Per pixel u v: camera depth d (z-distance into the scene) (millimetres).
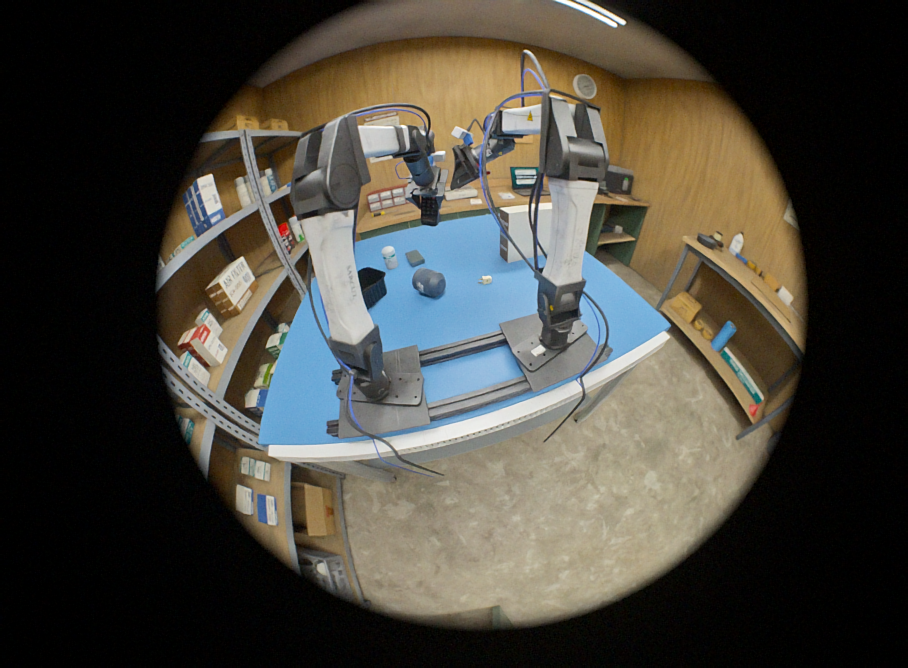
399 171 1593
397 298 674
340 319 273
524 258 397
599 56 919
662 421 1004
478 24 678
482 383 442
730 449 623
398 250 947
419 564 519
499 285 701
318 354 499
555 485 860
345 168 198
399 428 333
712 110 592
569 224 292
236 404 577
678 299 1430
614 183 1893
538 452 1021
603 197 1753
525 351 446
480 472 955
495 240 966
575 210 278
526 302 633
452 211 1411
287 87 651
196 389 219
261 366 802
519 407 399
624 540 507
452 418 384
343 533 540
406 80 1057
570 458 967
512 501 817
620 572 348
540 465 961
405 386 390
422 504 802
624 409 1139
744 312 980
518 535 663
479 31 784
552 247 350
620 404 1172
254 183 564
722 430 766
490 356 495
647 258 2125
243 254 834
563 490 830
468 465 987
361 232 1304
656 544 403
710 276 1329
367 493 809
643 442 937
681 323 1372
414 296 677
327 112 1003
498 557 569
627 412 1118
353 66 802
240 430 350
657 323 532
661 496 634
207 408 240
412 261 807
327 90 863
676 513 503
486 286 700
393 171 1575
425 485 890
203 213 312
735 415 791
